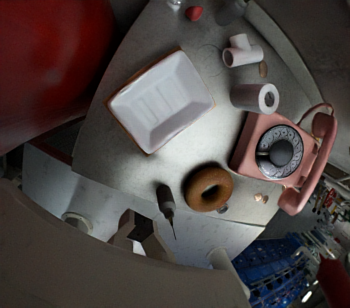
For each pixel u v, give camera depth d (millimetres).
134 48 180
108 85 191
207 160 269
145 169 249
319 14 80
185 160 259
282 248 2271
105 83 189
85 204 391
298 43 162
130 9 319
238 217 358
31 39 54
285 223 2357
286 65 235
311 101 274
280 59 228
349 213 503
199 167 270
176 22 176
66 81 143
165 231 496
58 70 113
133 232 101
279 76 241
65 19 76
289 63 222
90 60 175
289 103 269
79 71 161
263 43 210
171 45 188
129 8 314
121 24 451
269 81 240
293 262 1760
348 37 68
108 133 215
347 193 401
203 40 194
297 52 178
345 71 118
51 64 96
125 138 223
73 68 141
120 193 402
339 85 155
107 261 50
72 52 119
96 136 212
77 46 122
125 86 154
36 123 137
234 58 183
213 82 221
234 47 184
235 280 93
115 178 243
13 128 90
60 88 139
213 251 615
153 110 196
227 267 520
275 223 2184
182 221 493
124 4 296
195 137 248
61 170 339
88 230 415
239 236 635
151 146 188
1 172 628
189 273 76
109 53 243
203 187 247
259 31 197
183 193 284
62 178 347
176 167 260
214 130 251
